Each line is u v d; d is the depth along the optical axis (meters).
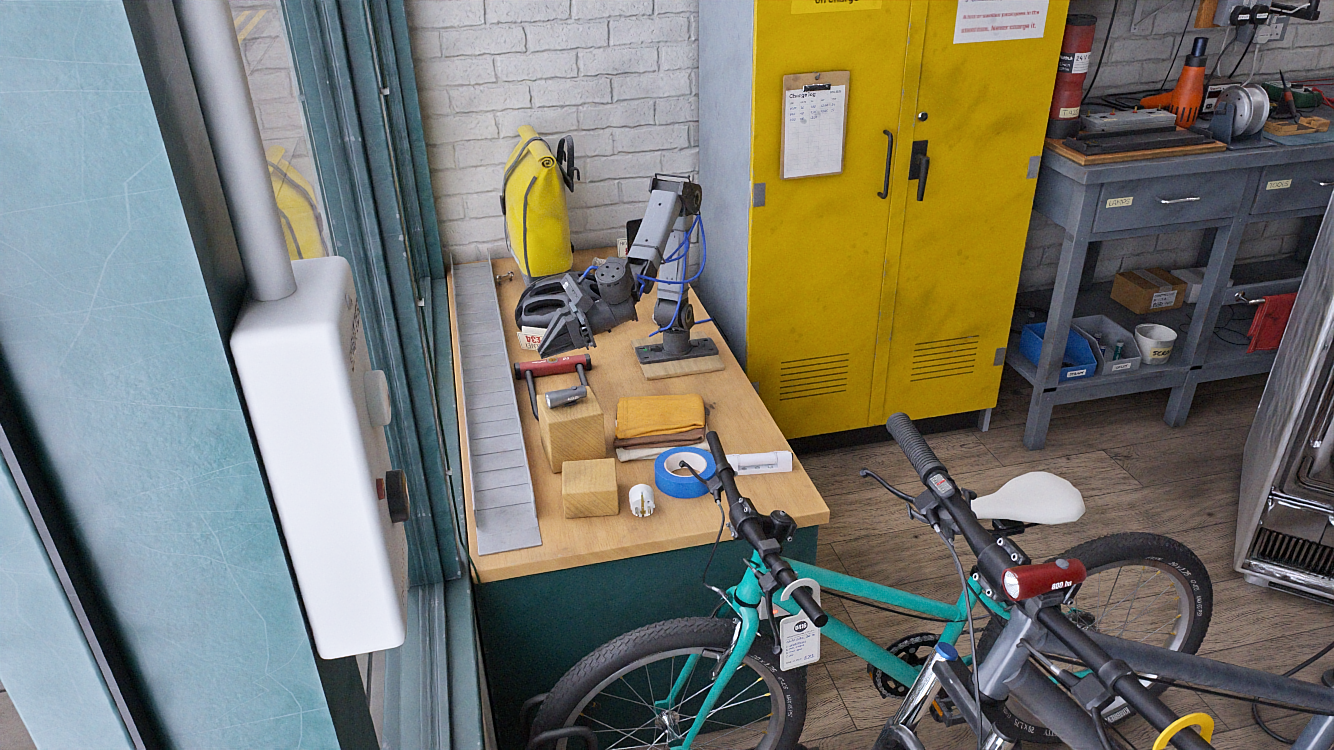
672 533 1.672
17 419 0.298
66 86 0.258
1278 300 2.678
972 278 2.596
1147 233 2.528
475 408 2.039
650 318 2.413
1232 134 2.500
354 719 0.442
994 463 2.767
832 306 2.533
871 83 2.252
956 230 2.509
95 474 0.315
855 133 2.305
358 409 0.333
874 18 2.177
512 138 2.619
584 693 1.529
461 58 2.487
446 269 2.715
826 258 2.457
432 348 2.261
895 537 2.488
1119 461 2.763
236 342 0.307
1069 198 2.496
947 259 2.547
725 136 2.466
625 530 1.682
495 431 1.962
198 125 0.310
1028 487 1.623
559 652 1.749
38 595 0.318
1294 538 2.205
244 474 0.328
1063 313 2.591
